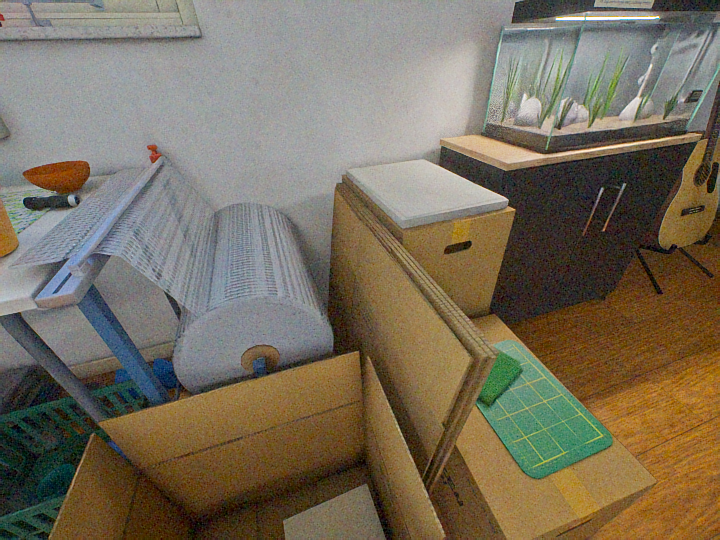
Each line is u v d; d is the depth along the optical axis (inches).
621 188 38.53
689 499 31.72
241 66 33.15
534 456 23.59
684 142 40.25
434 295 20.95
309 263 49.44
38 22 31.17
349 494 29.31
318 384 25.32
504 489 21.98
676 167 42.26
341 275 40.86
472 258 32.10
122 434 21.71
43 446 36.82
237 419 24.44
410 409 24.07
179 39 30.44
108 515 19.82
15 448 34.76
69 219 23.49
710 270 63.86
